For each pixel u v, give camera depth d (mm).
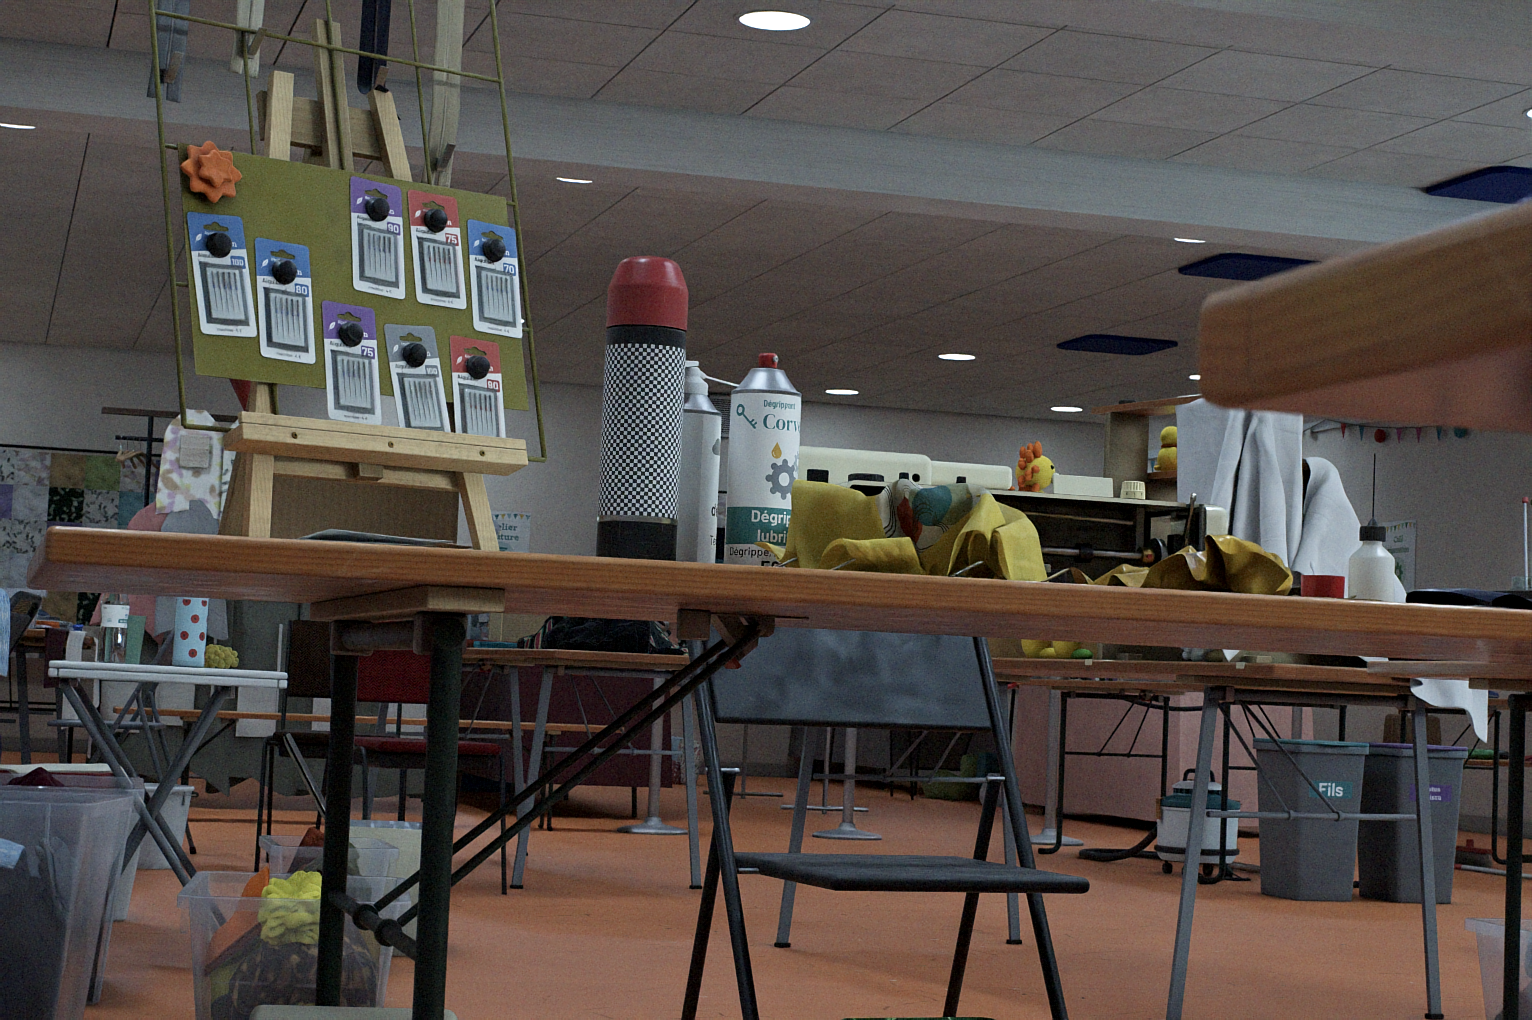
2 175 12249
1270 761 9535
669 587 2008
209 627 12127
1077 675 6618
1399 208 11081
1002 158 10584
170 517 12134
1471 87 9309
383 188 2336
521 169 10263
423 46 9375
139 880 8049
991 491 2561
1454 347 494
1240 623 2143
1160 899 9101
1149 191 10759
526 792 2425
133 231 13682
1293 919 8477
